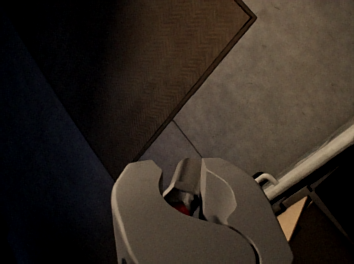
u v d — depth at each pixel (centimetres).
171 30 133.7
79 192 219.1
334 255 46.9
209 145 140.5
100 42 161.6
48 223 270.7
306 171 71.9
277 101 116.3
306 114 111.1
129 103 161.4
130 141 169.1
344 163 65.3
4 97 253.8
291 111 114.2
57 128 212.4
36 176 256.2
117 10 148.5
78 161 207.8
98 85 172.0
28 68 215.4
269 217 14.9
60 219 252.2
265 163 126.6
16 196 301.6
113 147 179.3
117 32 152.5
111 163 184.8
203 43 126.6
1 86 252.1
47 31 187.7
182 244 13.3
